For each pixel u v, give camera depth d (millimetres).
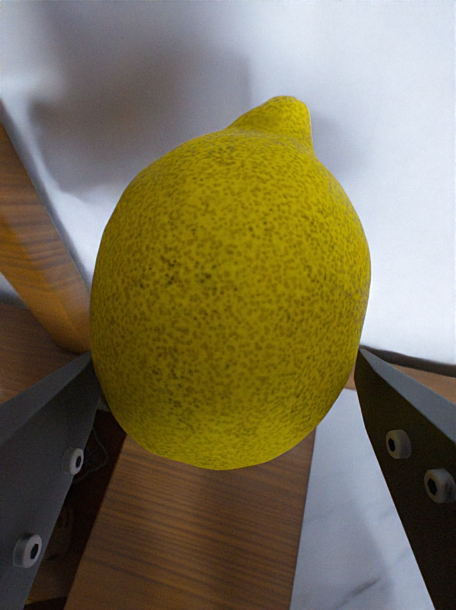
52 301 321
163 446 103
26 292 319
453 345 327
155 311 90
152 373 92
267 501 295
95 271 107
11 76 221
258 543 283
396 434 96
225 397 92
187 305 89
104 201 288
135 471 307
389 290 290
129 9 178
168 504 296
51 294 313
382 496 293
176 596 269
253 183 92
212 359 89
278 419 97
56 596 600
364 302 105
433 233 238
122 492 300
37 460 92
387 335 338
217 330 88
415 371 339
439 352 340
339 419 320
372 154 206
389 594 266
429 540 90
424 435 89
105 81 210
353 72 177
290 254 89
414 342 337
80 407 111
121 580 274
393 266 269
